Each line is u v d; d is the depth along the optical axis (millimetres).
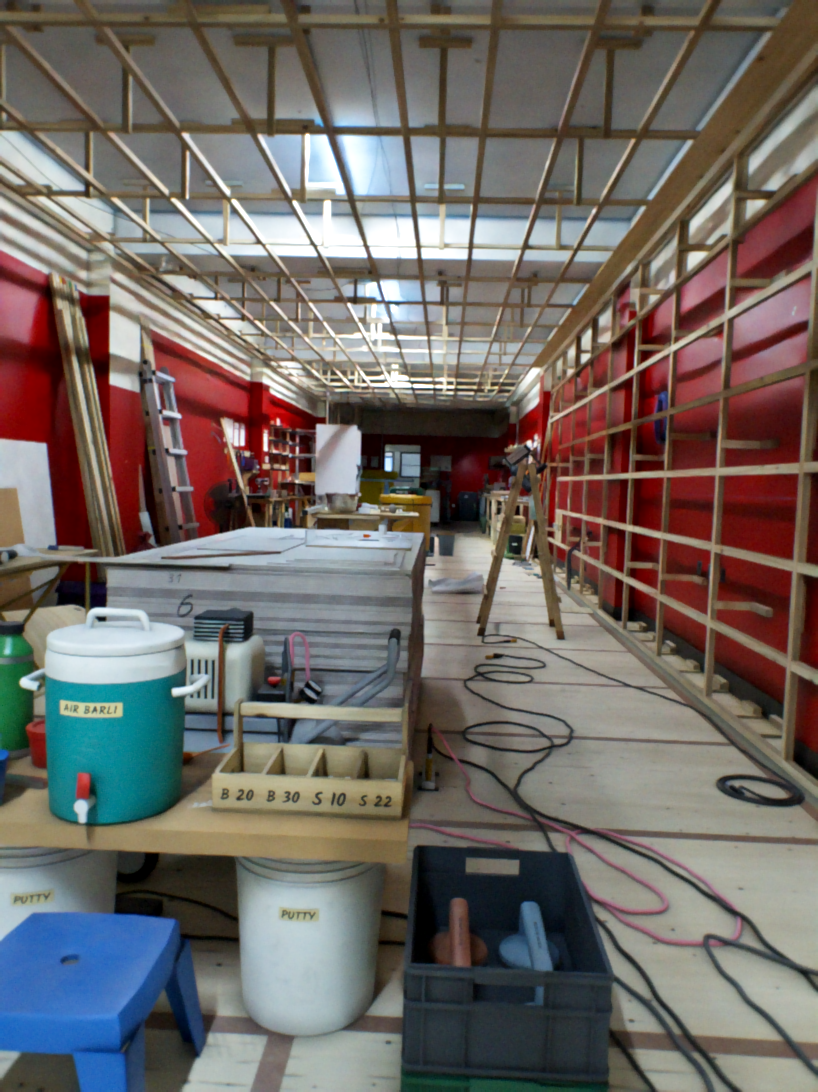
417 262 6369
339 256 6272
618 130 3790
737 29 2893
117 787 1401
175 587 2417
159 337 7913
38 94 4421
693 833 2427
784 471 3096
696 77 4024
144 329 7229
